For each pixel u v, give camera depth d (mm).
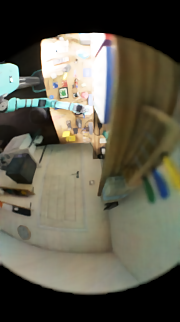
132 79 88
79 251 748
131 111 151
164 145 112
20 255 266
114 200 563
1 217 876
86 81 518
